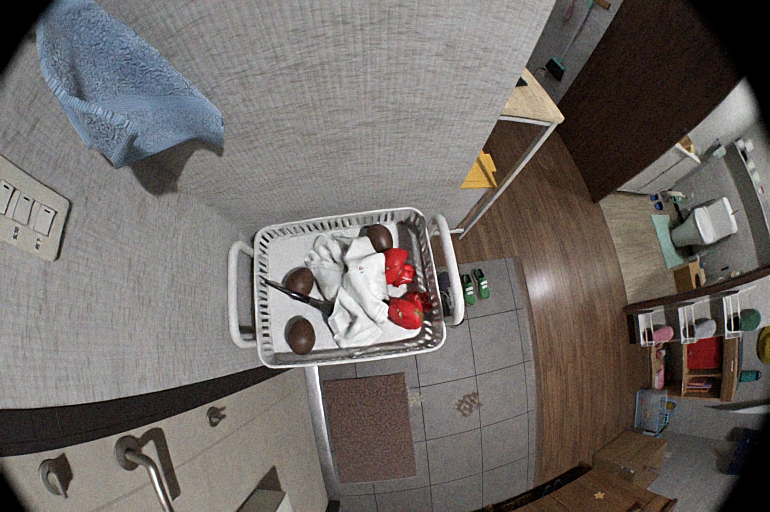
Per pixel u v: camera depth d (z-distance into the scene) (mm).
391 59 212
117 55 79
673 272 1236
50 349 90
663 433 801
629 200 1400
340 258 517
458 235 1269
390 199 540
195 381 327
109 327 181
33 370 61
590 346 1133
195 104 188
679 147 638
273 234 546
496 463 996
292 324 531
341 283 478
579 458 949
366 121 308
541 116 427
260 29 148
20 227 58
